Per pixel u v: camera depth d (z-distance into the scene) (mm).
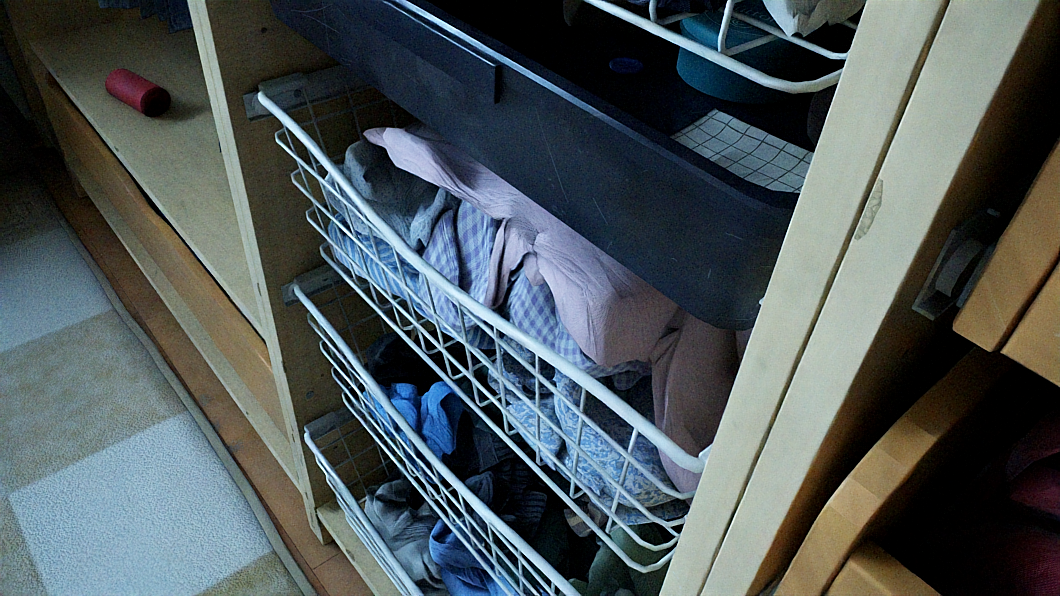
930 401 254
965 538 280
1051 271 196
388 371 768
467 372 538
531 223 485
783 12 255
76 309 1324
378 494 917
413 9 370
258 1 569
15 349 1246
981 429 332
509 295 555
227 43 571
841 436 270
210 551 1004
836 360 238
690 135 424
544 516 673
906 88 188
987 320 210
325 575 995
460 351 779
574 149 336
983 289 207
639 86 499
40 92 1417
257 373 974
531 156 368
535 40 543
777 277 243
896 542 368
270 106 580
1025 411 452
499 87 341
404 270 615
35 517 1023
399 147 568
